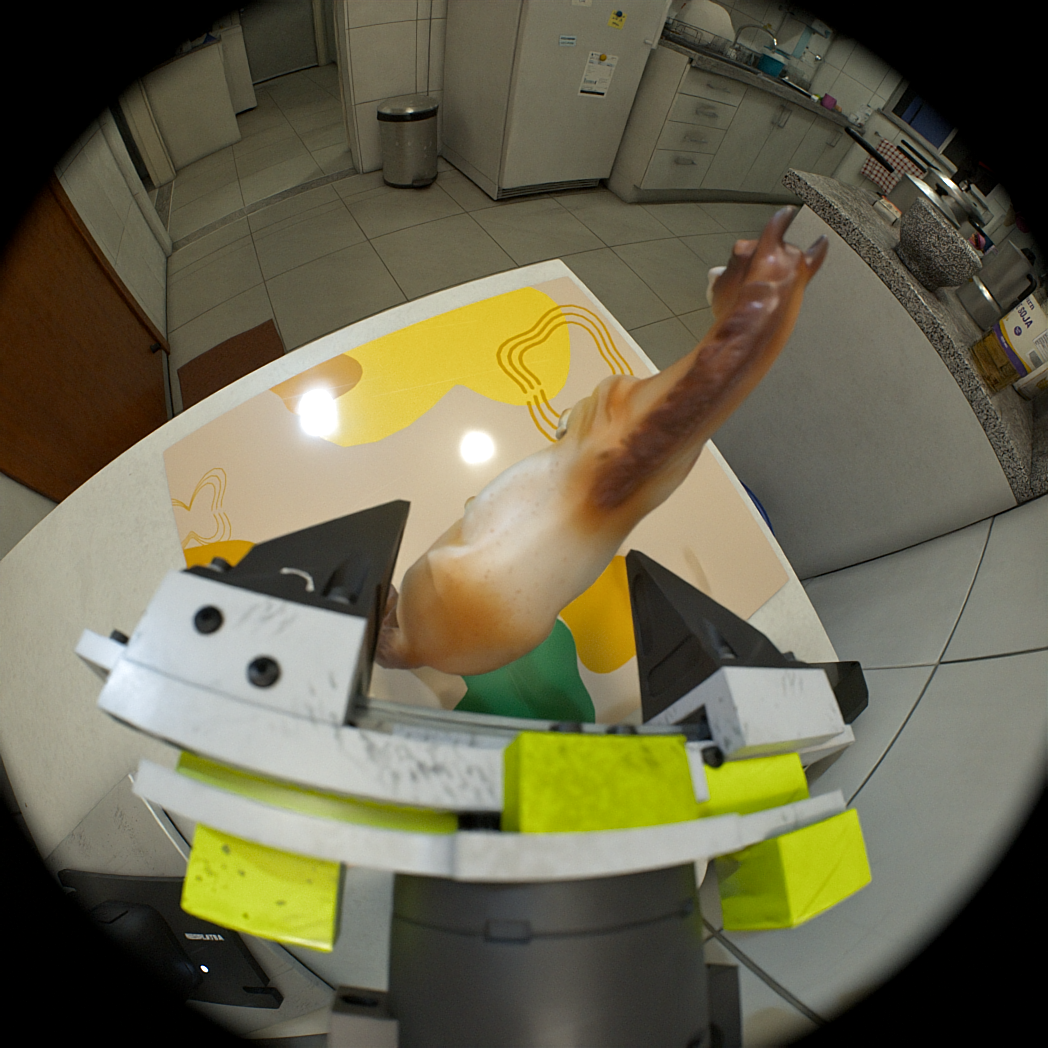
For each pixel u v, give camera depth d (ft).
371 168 4.995
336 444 0.942
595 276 4.657
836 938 0.338
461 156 4.864
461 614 0.396
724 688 0.275
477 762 0.187
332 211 4.618
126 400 2.445
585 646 0.876
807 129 4.316
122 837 0.511
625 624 0.902
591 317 1.170
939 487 1.286
